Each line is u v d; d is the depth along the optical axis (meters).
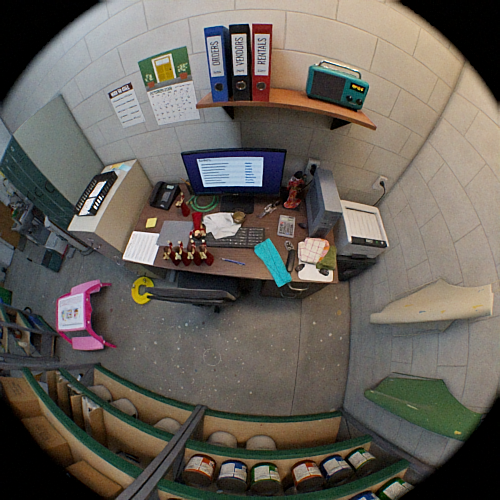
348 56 0.325
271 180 0.892
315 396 1.139
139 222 1.078
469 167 0.265
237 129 0.805
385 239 0.970
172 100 0.619
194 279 1.172
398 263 0.895
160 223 1.066
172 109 0.670
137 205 1.105
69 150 0.600
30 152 0.294
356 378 1.048
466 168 0.287
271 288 1.196
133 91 0.516
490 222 0.197
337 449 0.480
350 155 0.834
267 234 1.015
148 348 1.336
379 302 1.051
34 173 0.417
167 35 0.276
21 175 0.372
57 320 0.976
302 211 1.088
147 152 0.939
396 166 0.782
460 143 0.273
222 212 1.074
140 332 1.400
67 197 0.703
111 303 1.510
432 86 0.222
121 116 0.642
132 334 1.384
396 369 0.660
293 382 1.219
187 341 1.391
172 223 1.057
